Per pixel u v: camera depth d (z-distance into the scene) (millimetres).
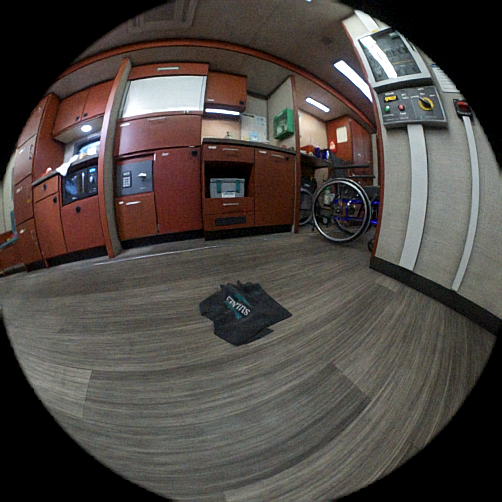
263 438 130
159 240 1277
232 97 1108
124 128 730
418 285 465
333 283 645
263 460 85
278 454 95
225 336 385
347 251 1069
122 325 353
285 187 1437
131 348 284
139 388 185
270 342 368
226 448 107
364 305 468
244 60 761
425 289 422
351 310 456
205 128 1390
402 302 427
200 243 1278
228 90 1055
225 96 1077
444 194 278
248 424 159
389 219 612
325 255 993
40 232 440
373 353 268
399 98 252
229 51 611
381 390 162
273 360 312
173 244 1261
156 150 957
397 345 259
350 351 299
